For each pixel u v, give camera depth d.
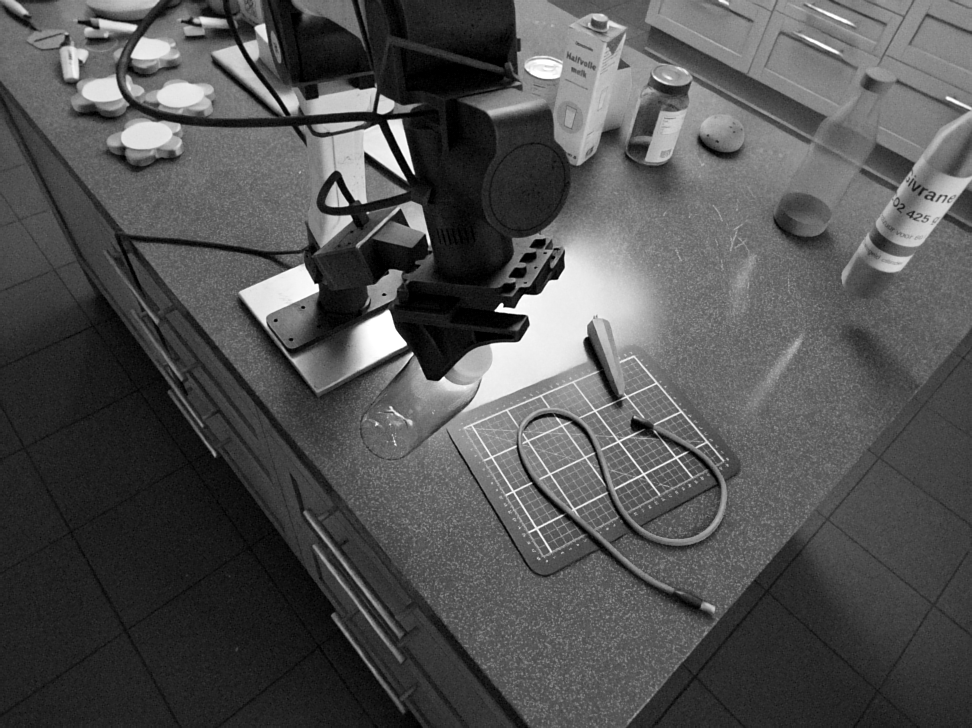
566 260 1.022
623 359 0.903
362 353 0.859
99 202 1.017
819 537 1.774
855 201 1.183
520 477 0.777
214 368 1.088
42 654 1.441
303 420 0.803
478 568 0.707
